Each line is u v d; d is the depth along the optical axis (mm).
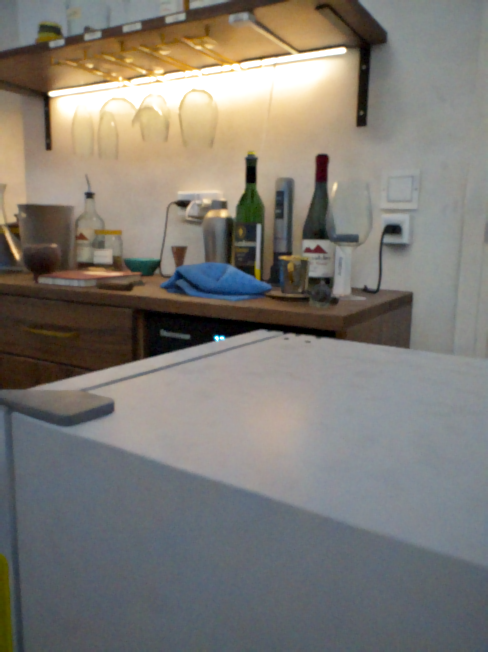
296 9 1072
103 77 1489
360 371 633
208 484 356
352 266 1368
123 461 398
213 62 1423
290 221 1311
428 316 1292
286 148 1414
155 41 1272
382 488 344
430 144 1239
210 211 1396
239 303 1010
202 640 377
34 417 456
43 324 1260
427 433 440
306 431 440
